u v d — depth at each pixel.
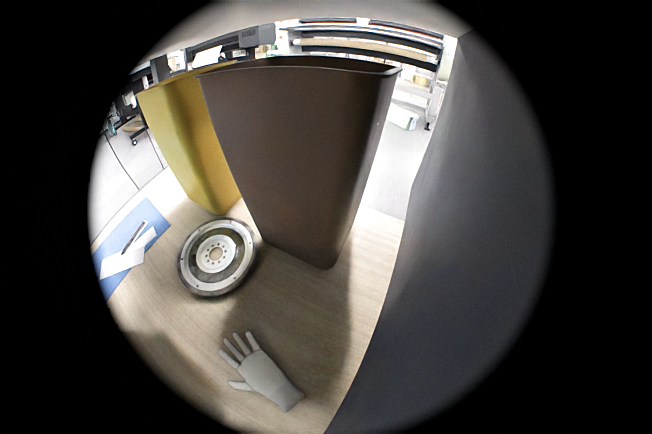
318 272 0.516
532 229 0.052
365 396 0.148
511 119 0.080
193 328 0.372
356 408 0.144
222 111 0.251
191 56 2.791
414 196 0.440
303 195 0.313
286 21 1.471
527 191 0.061
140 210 0.628
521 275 0.051
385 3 0.166
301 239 0.434
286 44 1.696
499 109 0.097
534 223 0.051
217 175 0.539
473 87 0.159
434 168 0.307
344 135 0.204
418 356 0.109
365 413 0.117
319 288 0.485
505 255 0.068
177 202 0.673
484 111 0.127
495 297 0.064
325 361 0.358
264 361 0.340
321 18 1.497
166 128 0.371
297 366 0.346
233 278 0.468
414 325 0.149
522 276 0.050
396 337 0.176
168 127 0.362
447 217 0.179
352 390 0.201
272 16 0.298
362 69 0.319
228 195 0.623
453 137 0.226
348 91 0.164
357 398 0.164
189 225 0.599
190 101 0.342
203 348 0.342
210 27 0.272
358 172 0.260
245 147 0.290
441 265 0.152
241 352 0.355
